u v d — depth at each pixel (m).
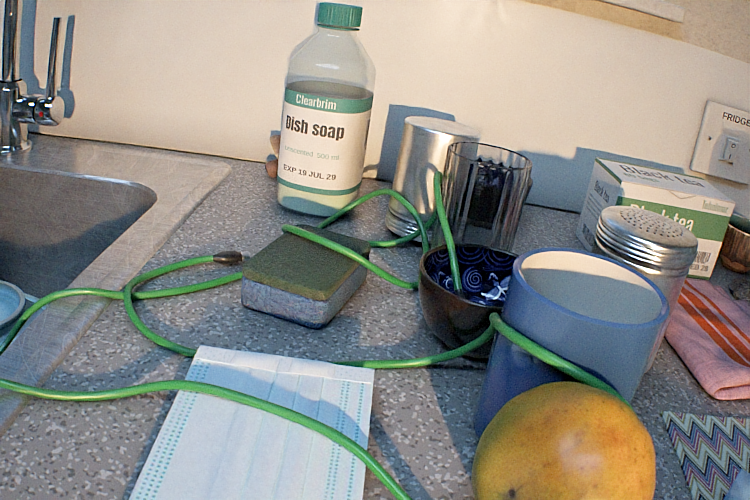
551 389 0.237
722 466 0.299
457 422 0.324
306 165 0.536
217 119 0.675
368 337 0.390
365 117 0.536
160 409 0.298
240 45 0.639
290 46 0.636
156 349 0.344
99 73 0.661
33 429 0.263
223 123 0.676
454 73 0.634
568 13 0.597
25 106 0.584
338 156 0.531
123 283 0.401
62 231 0.596
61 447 0.257
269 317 0.395
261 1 0.618
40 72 0.664
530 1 0.599
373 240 0.530
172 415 0.279
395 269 0.485
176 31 0.637
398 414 0.324
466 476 0.286
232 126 0.677
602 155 0.655
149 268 0.430
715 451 0.312
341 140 0.525
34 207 0.589
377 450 0.296
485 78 0.633
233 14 0.626
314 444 0.275
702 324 0.446
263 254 0.410
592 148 0.653
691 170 0.650
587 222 0.584
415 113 0.655
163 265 0.437
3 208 0.593
